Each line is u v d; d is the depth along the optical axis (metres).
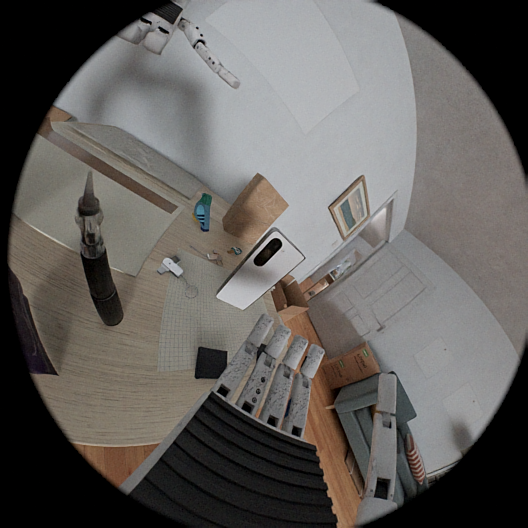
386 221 1.324
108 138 0.116
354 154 0.589
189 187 0.339
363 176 0.682
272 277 0.177
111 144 0.123
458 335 0.545
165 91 0.186
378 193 0.866
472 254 0.468
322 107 0.382
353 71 0.233
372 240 3.040
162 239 0.167
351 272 1.956
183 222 0.234
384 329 1.255
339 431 0.686
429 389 0.549
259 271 0.167
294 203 0.751
